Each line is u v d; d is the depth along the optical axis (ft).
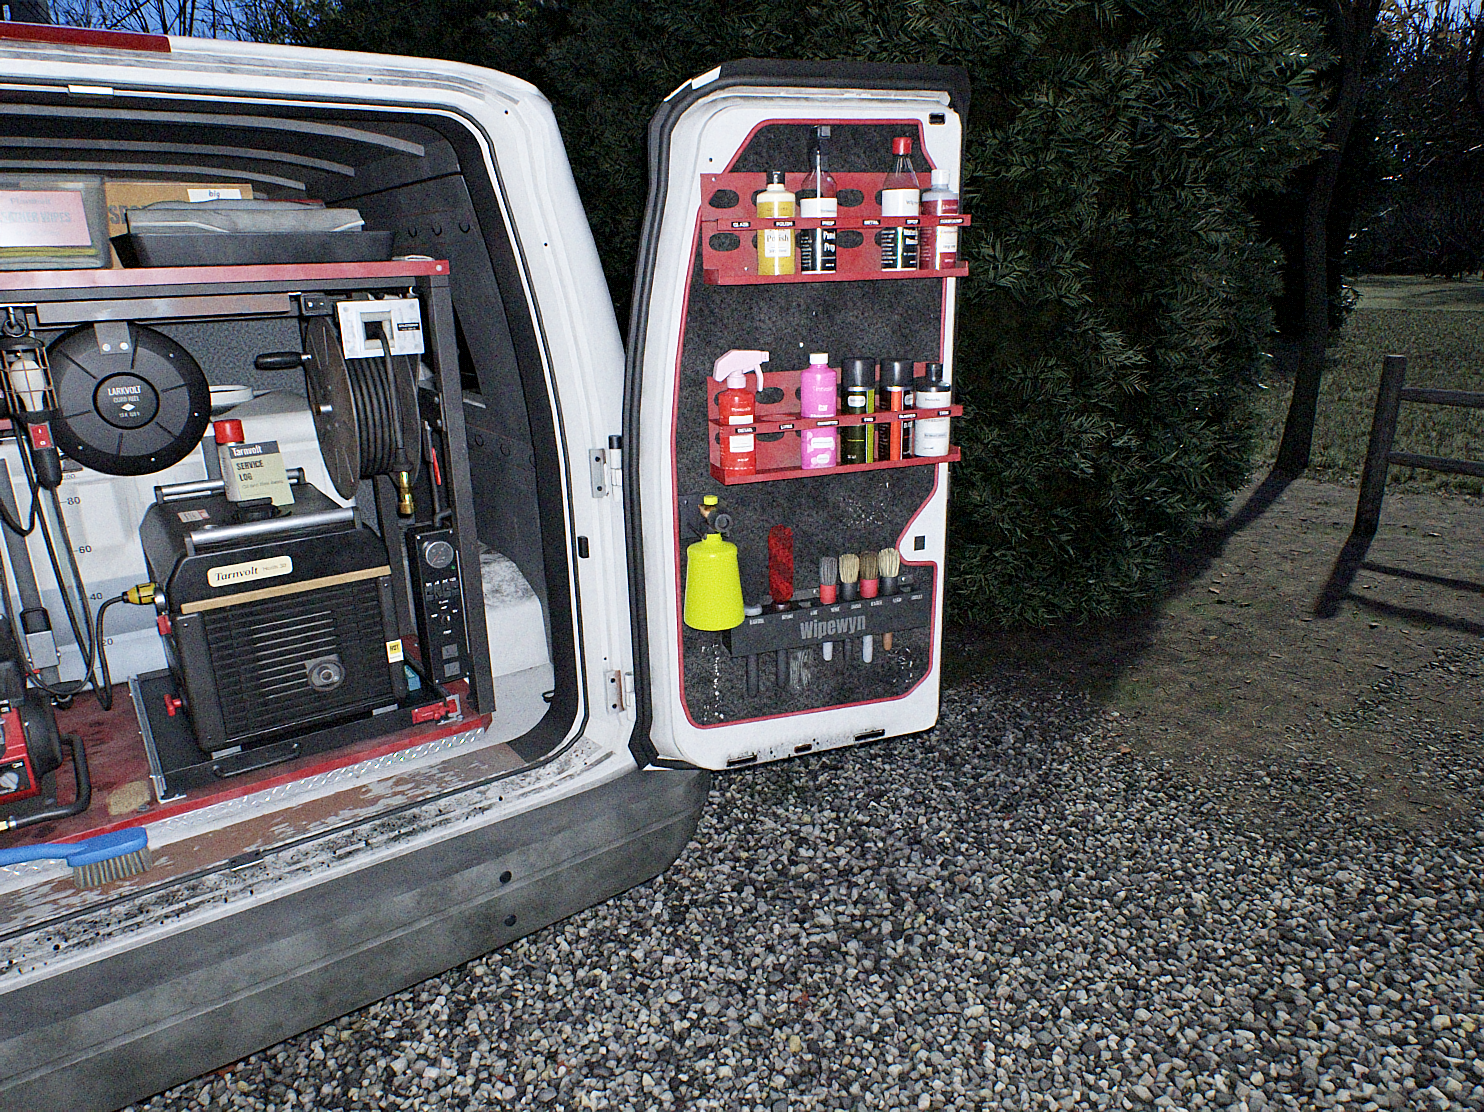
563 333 6.204
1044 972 8.422
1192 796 10.933
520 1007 8.140
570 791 6.898
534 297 6.194
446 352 6.630
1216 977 8.258
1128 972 8.357
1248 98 15.350
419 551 6.893
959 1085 7.251
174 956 5.401
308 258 6.124
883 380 6.208
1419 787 10.993
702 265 5.815
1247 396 19.614
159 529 6.924
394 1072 7.532
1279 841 10.106
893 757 11.975
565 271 6.036
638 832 6.881
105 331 6.799
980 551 15.857
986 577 15.205
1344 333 61.658
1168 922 8.955
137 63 4.813
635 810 6.822
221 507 7.338
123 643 7.980
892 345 6.374
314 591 6.689
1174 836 10.241
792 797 11.143
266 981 5.530
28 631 7.551
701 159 5.668
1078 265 14.315
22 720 6.156
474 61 29.052
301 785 6.695
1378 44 57.365
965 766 11.717
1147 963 8.478
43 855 5.631
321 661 6.809
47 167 9.182
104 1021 5.080
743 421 5.873
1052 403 14.311
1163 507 14.997
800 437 6.333
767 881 9.717
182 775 6.379
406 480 6.652
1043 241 14.162
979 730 12.640
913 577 6.921
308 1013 5.722
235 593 6.367
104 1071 5.138
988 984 8.277
